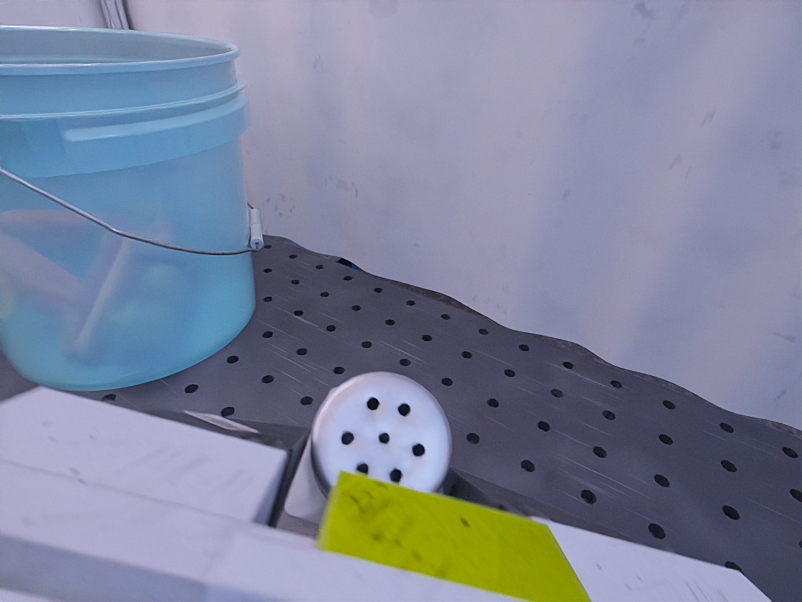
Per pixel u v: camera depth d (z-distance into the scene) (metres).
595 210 0.427
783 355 0.392
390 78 0.467
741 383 0.422
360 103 0.504
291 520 0.322
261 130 0.604
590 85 0.372
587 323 0.497
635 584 0.067
